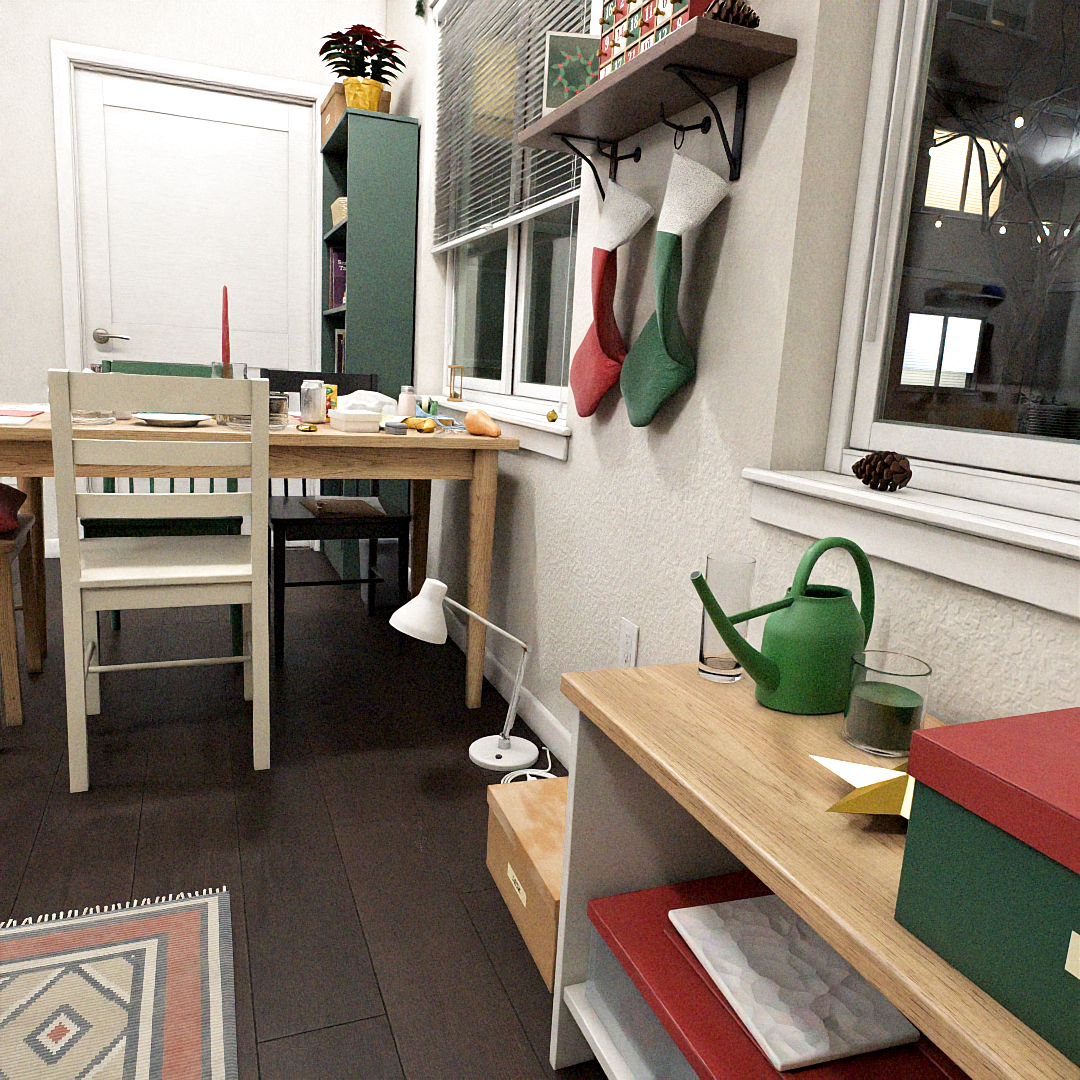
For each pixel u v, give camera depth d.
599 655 1.902
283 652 2.642
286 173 3.876
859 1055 0.879
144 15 3.506
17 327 3.560
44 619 2.556
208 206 3.789
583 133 1.716
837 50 1.224
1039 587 0.890
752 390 1.361
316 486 4.122
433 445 2.149
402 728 2.231
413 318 3.456
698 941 1.016
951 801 0.572
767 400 1.326
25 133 3.439
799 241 1.263
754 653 0.969
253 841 1.678
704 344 1.487
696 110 1.497
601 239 1.621
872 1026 0.897
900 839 0.733
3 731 2.084
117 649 2.686
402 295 3.372
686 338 1.541
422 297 3.348
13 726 2.114
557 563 2.115
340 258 3.765
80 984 1.272
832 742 0.923
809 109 1.226
